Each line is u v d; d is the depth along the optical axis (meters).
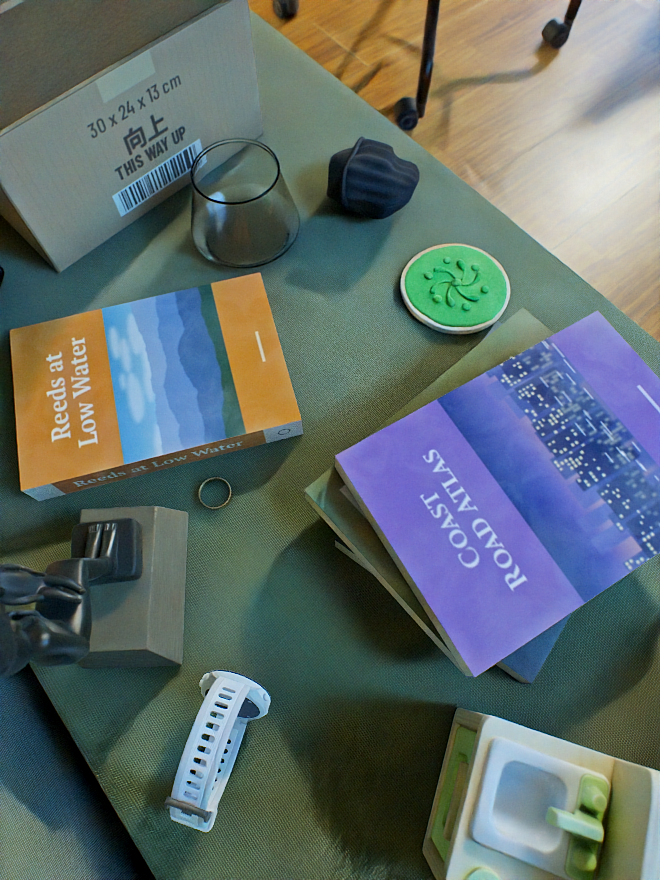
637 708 0.359
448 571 0.331
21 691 0.413
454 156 1.107
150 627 0.334
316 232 0.505
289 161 0.538
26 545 0.402
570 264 1.007
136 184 0.484
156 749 0.353
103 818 0.390
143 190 0.494
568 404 0.370
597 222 1.042
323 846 0.333
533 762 0.263
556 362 0.382
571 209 1.054
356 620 0.381
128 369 0.425
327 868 0.329
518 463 0.355
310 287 0.483
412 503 0.346
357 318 0.471
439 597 0.325
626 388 0.374
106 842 0.376
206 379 0.421
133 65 0.409
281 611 0.384
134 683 0.367
